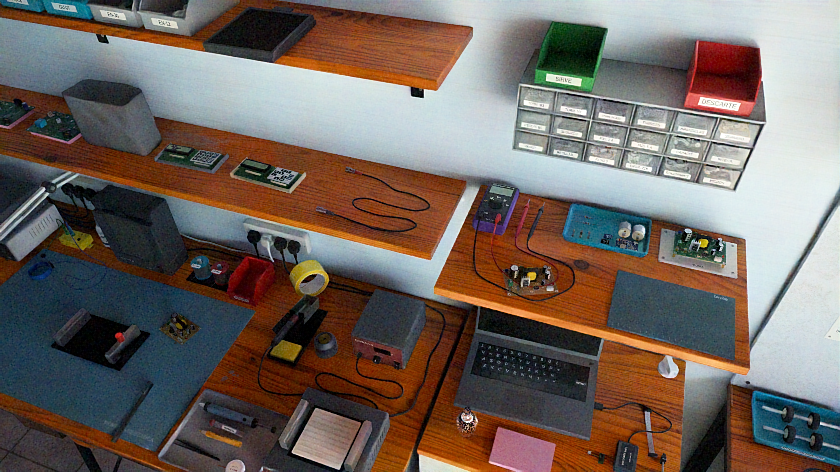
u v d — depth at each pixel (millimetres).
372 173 1457
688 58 1066
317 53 1099
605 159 1097
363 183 1430
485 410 1459
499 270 1216
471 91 1264
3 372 1614
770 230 1236
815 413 1437
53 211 1988
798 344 1382
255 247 1837
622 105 1064
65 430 1489
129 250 1845
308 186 1426
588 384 1505
